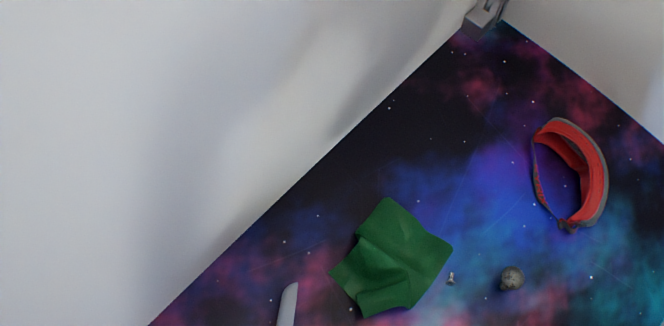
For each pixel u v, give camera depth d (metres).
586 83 0.875
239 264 0.704
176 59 0.384
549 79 0.872
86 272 0.462
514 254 0.730
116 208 0.442
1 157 0.295
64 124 0.328
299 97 0.594
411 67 0.836
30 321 0.427
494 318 0.688
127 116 0.380
